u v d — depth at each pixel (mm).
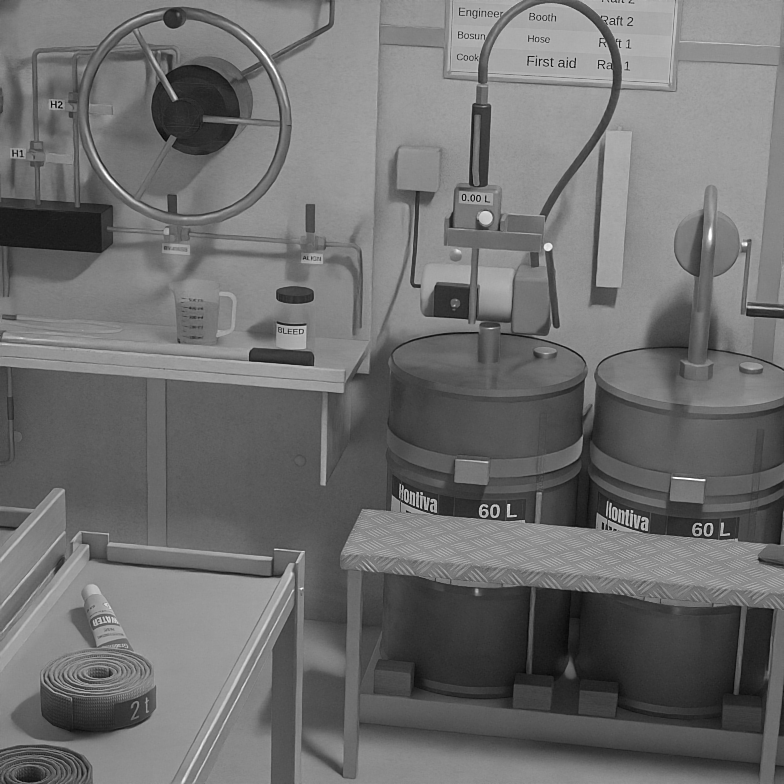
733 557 3383
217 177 3830
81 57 3800
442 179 3782
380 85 3746
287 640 2226
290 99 3761
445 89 3729
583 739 3618
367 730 3653
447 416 3504
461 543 3404
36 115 3803
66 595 2132
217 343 3834
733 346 3792
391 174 3795
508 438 3501
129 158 3846
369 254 3829
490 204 3209
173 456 4046
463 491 3531
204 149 3670
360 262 3805
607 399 3531
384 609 3762
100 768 1777
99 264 3923
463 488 3531
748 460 3467
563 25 3654
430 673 3667
